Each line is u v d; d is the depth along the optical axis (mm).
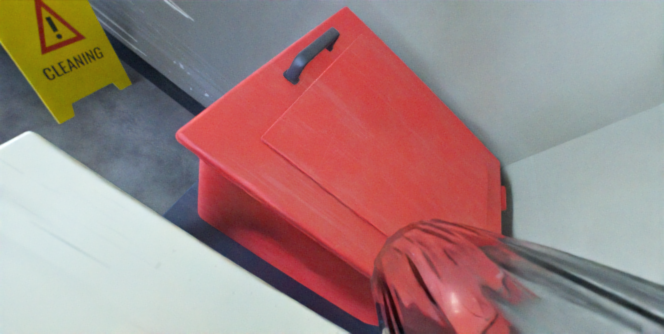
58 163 150
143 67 963
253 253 508
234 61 763
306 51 303
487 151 569
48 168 147
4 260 124
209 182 302
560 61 450
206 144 230
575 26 408
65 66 730
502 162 652
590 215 416
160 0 703
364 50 435
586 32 407
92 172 159
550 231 455
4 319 117
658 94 425
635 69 414
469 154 501
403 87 458
